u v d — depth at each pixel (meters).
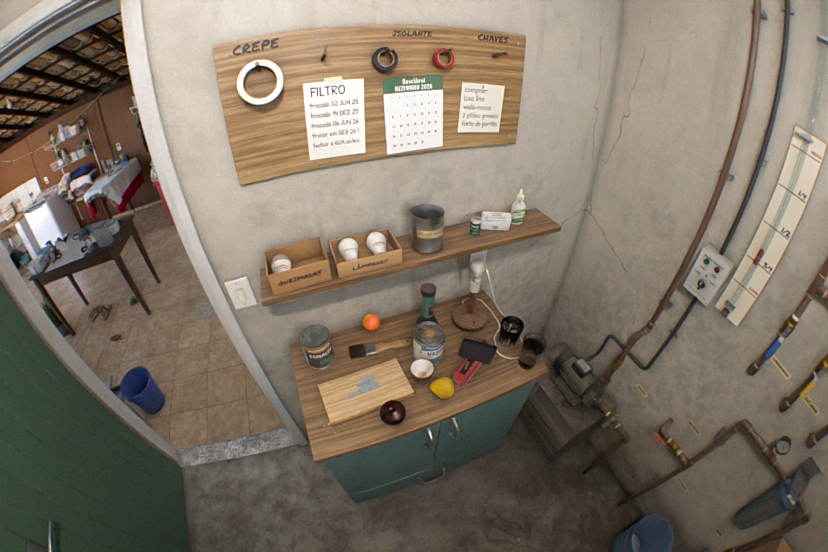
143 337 2.206
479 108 0.871
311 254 0.960
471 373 1.004
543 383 1.503
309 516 1.319
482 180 1.053
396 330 1.218
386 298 1.212
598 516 1.214
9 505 0.242
